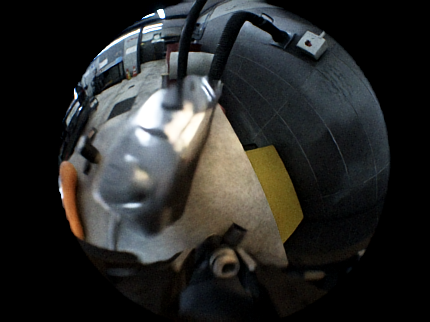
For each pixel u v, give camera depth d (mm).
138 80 1338
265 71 420
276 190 434
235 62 587
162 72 1748
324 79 153
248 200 109
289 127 458
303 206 457
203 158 112
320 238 212
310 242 241
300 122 386
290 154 502
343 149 203
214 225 86
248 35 286
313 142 351
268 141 634
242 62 528
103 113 702
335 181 260
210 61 683
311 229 321
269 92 481
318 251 153
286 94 389
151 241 57
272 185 438
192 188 95
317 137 323
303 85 275
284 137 510
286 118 455
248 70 528
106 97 791
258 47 327
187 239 72
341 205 211
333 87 135
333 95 159
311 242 236
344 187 207
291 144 479
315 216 368
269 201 397
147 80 1410
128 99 1029
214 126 139
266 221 104
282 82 370
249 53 420
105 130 72
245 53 447
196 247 71
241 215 99
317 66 136
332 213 259
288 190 463
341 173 226
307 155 401
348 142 169
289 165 525
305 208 443
